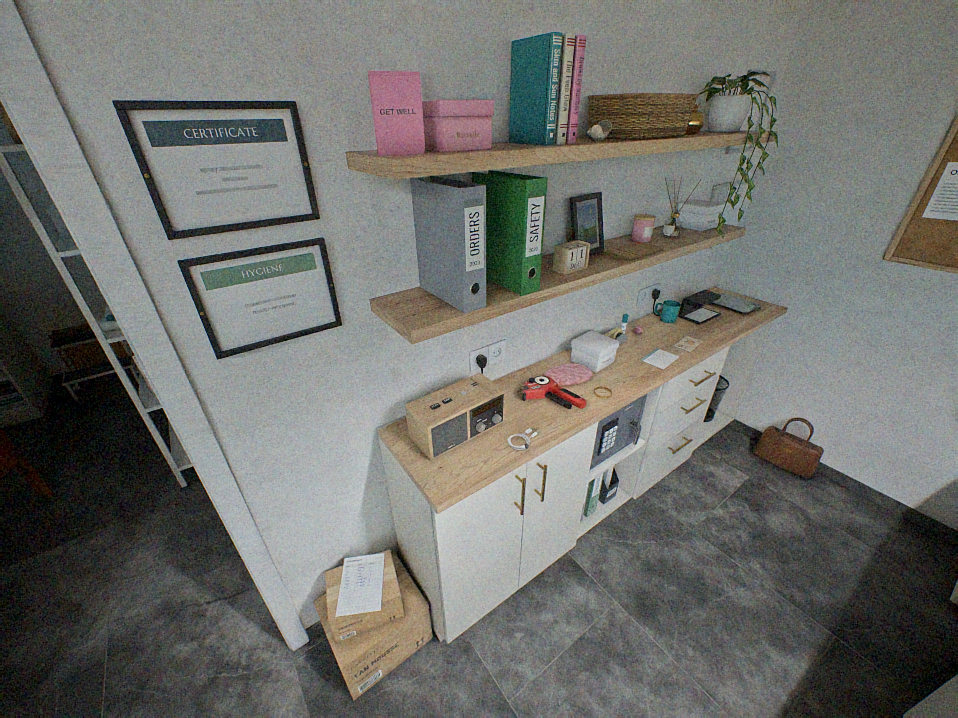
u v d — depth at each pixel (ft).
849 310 6.631
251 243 3.090
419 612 4.908
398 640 4.875
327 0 2.750
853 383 6.891
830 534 6.620
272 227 3.127
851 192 6.172
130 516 7.095
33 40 2.120
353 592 4.633
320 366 3.851
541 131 3.488
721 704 4.742
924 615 5.545
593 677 4.985
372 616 4.598
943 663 5.064
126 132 2.418
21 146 4.793
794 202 6.776
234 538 4.043
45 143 2.261
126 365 10.192
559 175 4.583
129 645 5.355
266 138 2.854
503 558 4.928
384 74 2.623
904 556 6.279
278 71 2.756
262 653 5.255
